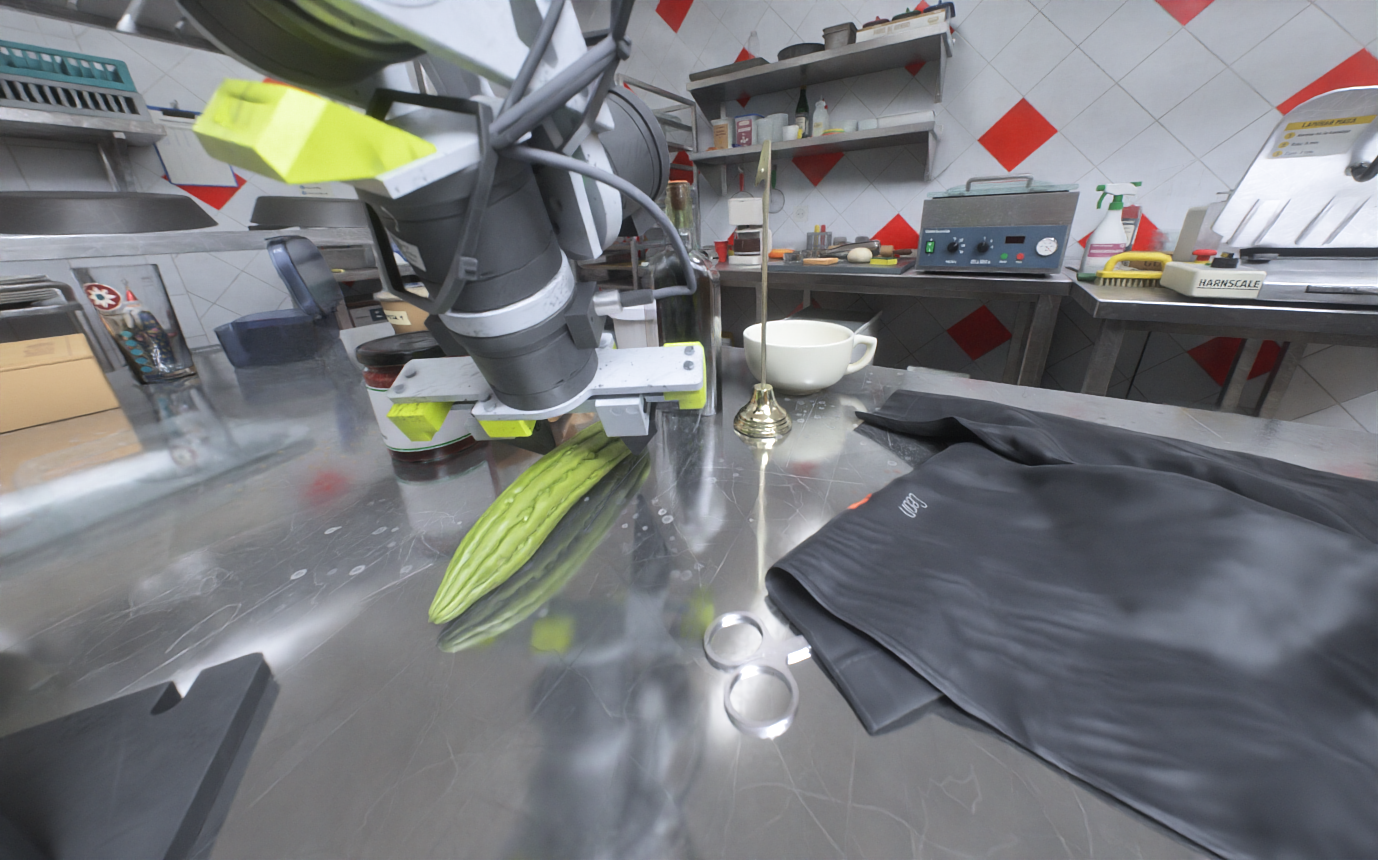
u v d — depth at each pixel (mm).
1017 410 328
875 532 226
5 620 202
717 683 164
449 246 141
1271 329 895
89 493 303
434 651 180
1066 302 1875
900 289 1562
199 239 657
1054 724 145
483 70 123
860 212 2201
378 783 138
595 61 132
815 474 296
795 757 141
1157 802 125
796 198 2349
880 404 403
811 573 195
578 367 203
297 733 152
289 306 2353
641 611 196
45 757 139
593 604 200
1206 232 1114
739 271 1842
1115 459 284
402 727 153
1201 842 117
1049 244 1300
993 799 129
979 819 125
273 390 495
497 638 185
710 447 337
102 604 209
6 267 1650
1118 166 1667
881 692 155
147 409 452
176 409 449
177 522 269
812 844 121
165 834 120
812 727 149
